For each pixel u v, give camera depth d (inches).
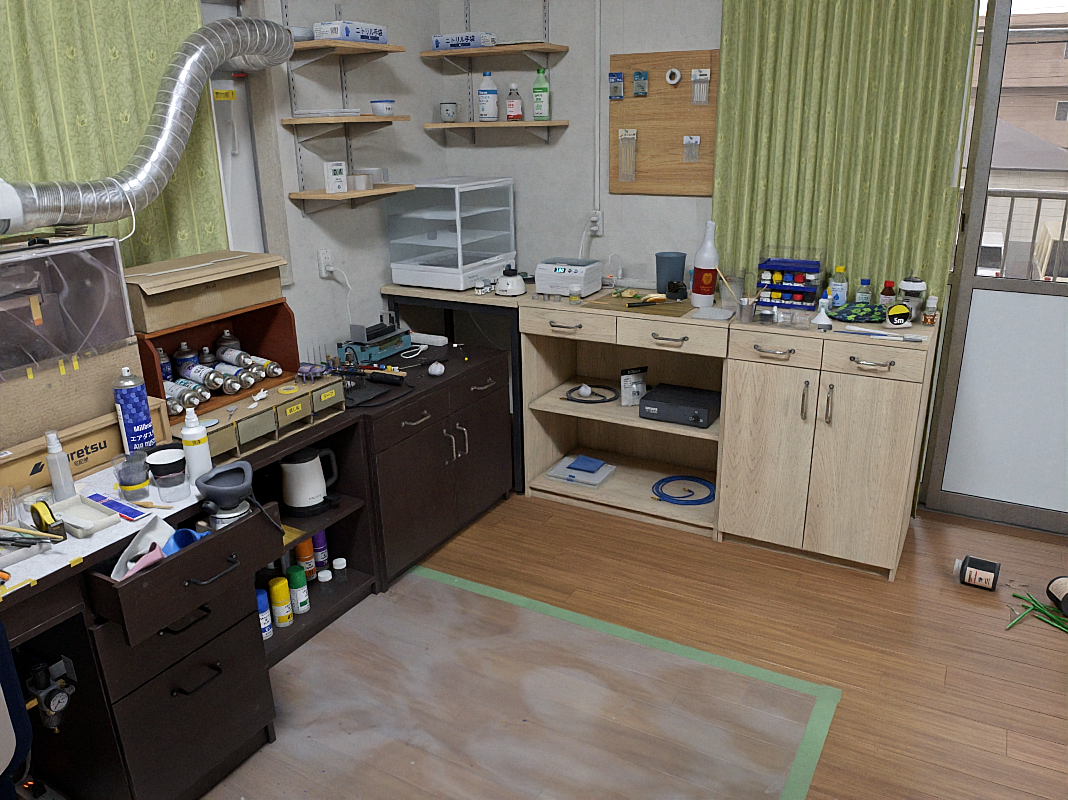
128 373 67.55
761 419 101.31
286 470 90.30
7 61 72.77
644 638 90.23
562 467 127.05
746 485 105.01
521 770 72.10
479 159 133.59
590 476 123.58
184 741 65.47
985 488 113.15
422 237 126.35
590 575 103.04
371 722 78.27
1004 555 104.83
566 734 76.31
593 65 119.24
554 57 121.84
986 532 110.77
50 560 54.22
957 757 71.81
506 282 116.26
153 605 55.72
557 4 119.09
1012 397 107.95
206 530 62.97
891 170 101.62
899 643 88.03
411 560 102.82
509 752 74.23
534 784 70.51
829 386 95.73
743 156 111.76
